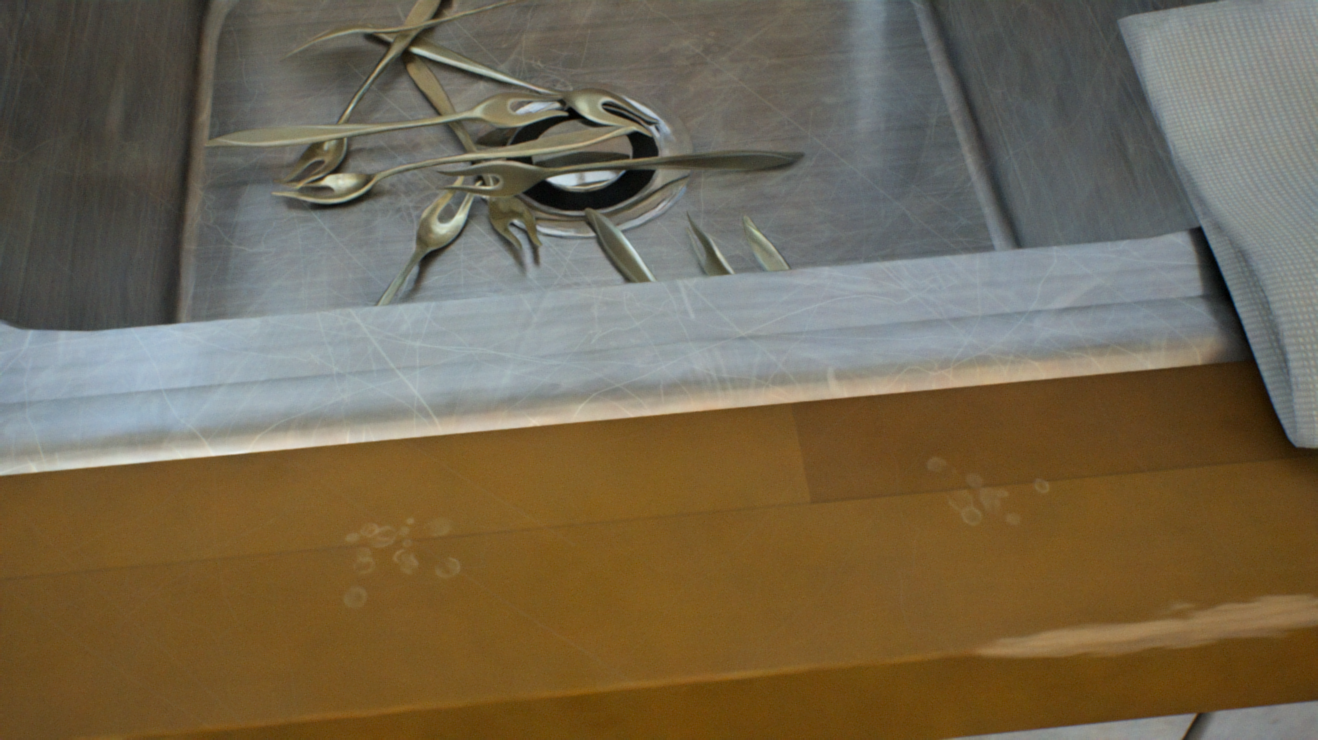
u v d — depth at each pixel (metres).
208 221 0.622
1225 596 0.313
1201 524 0.324
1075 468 0.333
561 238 0.611
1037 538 0.323
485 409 0.343
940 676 0.313
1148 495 0.329
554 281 0.598
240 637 0.312
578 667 0.307
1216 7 0.414
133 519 0.331
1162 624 0.310
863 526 0.325
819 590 0.316
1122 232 0.501
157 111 0.606
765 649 0.308
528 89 0.665
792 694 0.313
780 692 0.312
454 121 0.645
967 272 0.366
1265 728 0.411
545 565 0.321
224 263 0.607
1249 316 0.352
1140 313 0.355
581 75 0.672
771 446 0.339
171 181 0.612
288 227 0.619
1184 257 0.367
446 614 0.315
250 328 0.360
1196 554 0.319
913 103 0.656
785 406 0.345
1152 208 0.478
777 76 0.668
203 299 0.596
